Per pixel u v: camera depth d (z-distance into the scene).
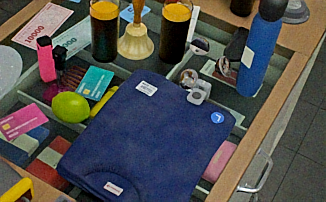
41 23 1.155
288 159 2.117
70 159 0.905
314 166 2.106
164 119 0.976
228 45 1.129
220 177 0.929
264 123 1.021
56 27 1.151
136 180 0.885
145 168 0.904
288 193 2.009
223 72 1.078
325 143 2.190
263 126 1.016
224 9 1.247
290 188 2.025
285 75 1.116
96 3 1.030
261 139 0.995
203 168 0.916
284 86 1.094
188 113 0.990
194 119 0.984
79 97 0.948
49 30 1.143
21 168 0.904
